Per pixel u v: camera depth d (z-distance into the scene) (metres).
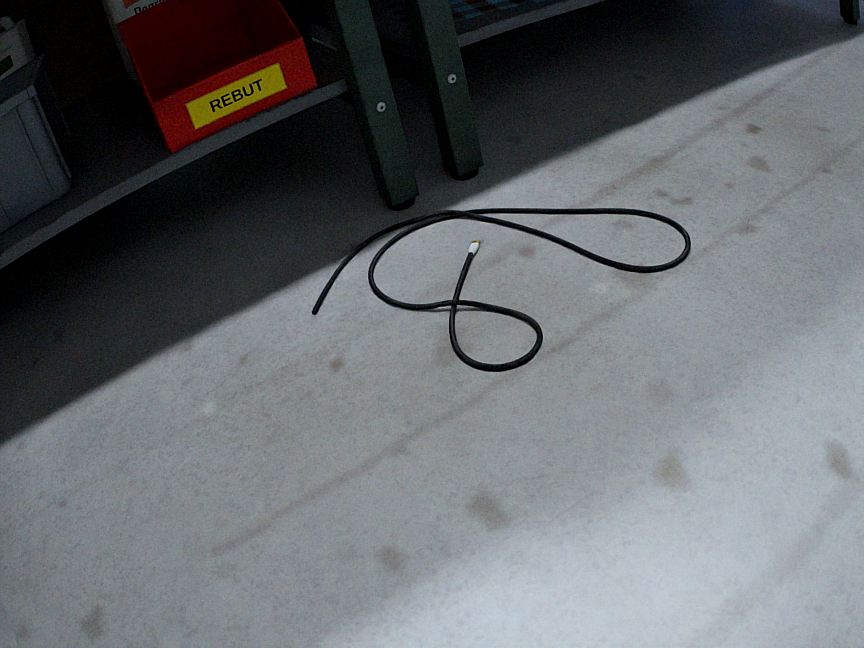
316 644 0.508
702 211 0.822
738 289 0.705
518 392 0.668
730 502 0.521
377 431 0.670
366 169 1.089
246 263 0.956
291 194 1.083
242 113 0.835
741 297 0.695
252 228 1.029
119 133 0.952
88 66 1.309
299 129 1.285
